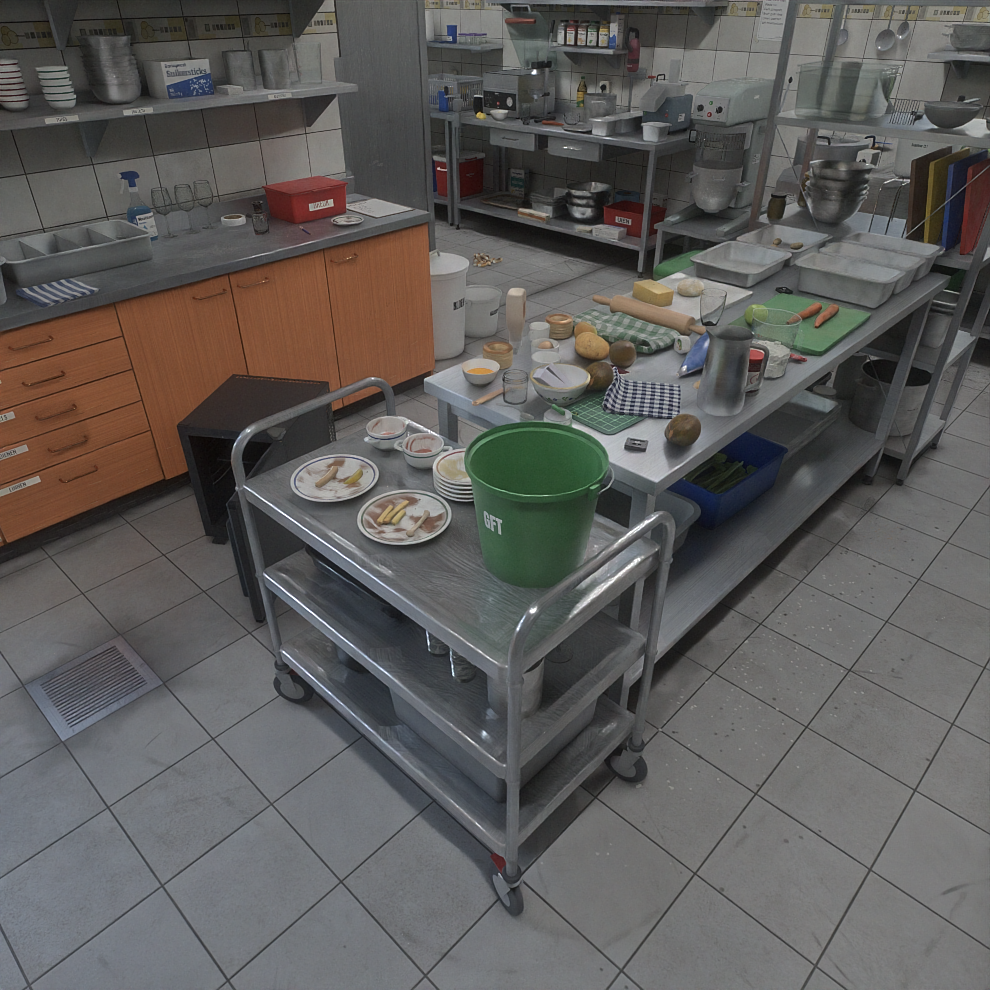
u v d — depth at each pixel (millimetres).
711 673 2374
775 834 1926
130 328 2777
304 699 2257
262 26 3263
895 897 1792
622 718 1930
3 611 2620
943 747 2142
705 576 2422
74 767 2098
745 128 4741
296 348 3333
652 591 2363
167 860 1874
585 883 1823
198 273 2859
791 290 2608
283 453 2612
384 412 3824
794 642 2485
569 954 1690
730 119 4653
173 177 3238
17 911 1772
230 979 1652
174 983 1644
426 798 2014
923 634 2513
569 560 1498
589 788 2038
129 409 2892
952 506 3124
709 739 2168
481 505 1455
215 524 2927
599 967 1667
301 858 1878
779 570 2789
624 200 5875
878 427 3120
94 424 2817
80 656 2445
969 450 3495
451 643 1426
